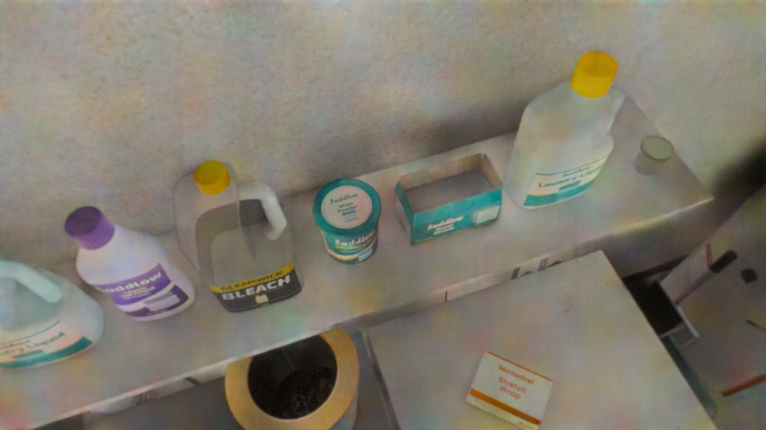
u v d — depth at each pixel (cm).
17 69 62.4
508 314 133.3
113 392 82.1
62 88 66.4
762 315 159.7
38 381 83.3
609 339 129.3
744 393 209.7
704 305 179.5
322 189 86.3
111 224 69.7
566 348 128.4
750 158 165.3
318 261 93.4
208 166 67.9
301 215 98.6
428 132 99.1
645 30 95.4
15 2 56.2
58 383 83.1
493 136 107.4
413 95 89.2
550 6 82.6
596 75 74.3
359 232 81.8
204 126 79.4
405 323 132.7
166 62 68.2
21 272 69.5
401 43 78.8
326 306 88.8
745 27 105.1
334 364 123.2
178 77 70.7
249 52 71.2
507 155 104.9
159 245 76.9
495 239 94.9
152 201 89.5
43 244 89.3
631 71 104.6
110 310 89.4
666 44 101.0
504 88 95.7
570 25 87.7
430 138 100.9
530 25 84.6
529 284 137.5
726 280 166.7
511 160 93.2
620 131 107.5
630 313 132.7
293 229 97.0
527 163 87.9
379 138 95.7
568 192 95.5
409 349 129.2
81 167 78.1
